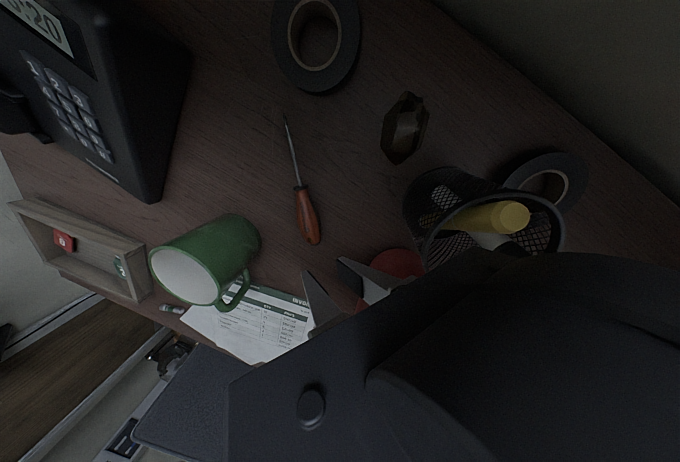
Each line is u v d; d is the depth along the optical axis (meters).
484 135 0.162
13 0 0.110
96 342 0.996
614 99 0.126
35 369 0.755
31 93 0.167
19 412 0.778
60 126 0.187
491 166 0.173
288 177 0.210
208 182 0.229
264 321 0.355
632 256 0.191
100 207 0.281
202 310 0.376
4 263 0.524
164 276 0.194
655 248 0.183
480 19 0.133
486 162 0.172
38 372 0.773
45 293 0.660
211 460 0.526
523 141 0.159
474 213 0.102
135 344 1.350
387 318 0.057
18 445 0.848
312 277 0.121
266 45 0.155
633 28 0.088
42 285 0.639
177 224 0.272
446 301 0.060
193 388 0.630
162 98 0.166
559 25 0.106
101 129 0.167
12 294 0.574
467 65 0.141
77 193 0.274
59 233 0.307
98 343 1.013
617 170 0.157
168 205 0.257
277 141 0.193
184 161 0.220
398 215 0.211
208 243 0.182
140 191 0.220
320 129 0.181
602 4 0.087
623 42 0.095
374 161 0.188
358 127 0.175
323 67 0.142
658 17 0.079
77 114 0.160
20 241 0.534
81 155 0.211
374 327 0.054
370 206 0.212
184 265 0.216
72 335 0.841
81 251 0.337
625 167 0.155
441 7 0.143
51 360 0.803
